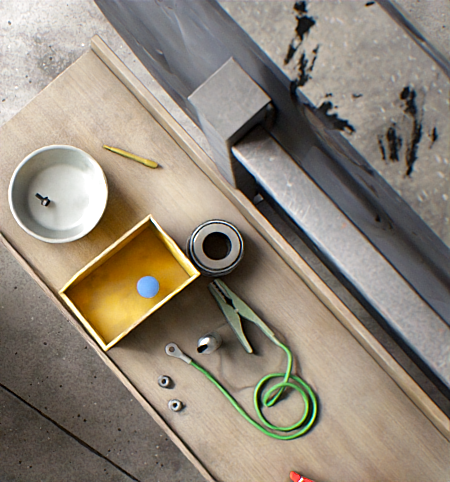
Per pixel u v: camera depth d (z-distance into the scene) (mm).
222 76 598
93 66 1222
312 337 1168
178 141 1193
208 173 1183
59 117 1221
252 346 1174
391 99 566
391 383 1154
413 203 574
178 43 959
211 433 1171
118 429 2032
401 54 559
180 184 1199
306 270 1141
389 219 664
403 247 712
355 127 578
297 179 652
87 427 2039
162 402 1180
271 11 584
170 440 2020
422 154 566
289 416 1163
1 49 2124
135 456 2024
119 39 2098
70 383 2050
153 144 1206
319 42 576
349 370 1160
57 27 2115
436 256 614
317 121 603
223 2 595
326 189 811
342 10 567
